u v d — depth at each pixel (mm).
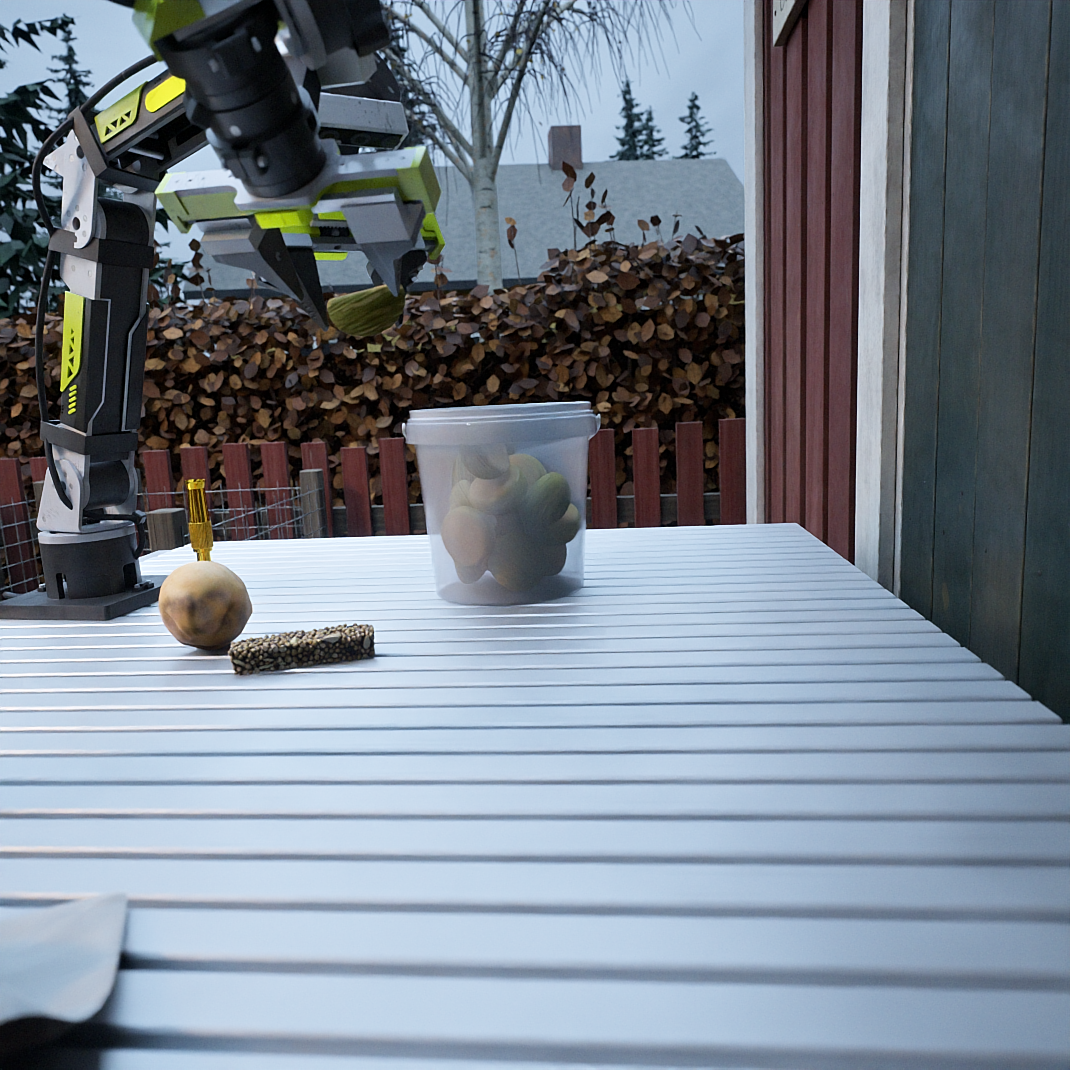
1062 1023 266
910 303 1009
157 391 2958
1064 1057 254
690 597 821
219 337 2890
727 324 2766
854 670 594
